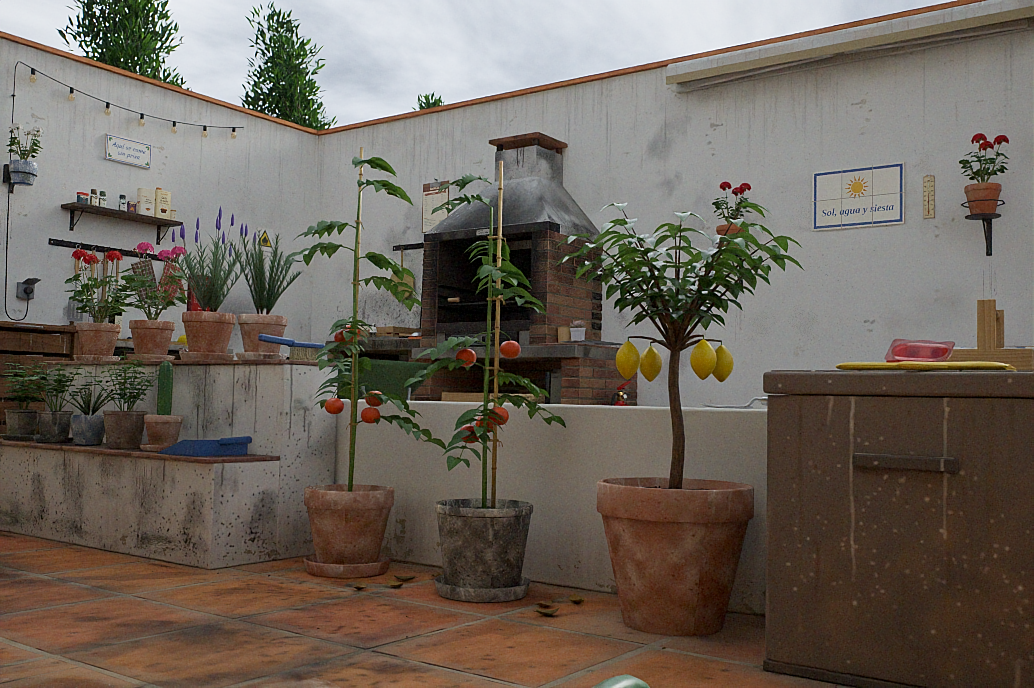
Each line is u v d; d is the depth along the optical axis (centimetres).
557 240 532.4
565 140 591.0
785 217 507.9
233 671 180.9
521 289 256.2
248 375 317.9
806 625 185.9
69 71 565.4
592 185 577.9
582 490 270.4
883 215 478.2
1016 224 444.5
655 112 556.3
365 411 285.4
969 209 442.7
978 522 169.7
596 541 266.8
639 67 561.0
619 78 571.6
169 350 554.6
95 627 212.5
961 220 458.1
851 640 180.9
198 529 289.1
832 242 492.9
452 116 644.4
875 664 178.2
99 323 381.6
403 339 582.2
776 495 190.9
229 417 322.2
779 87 514.2
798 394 195.0
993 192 434.3
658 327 232.8
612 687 51.6
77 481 327.7
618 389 516.0
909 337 468.5
